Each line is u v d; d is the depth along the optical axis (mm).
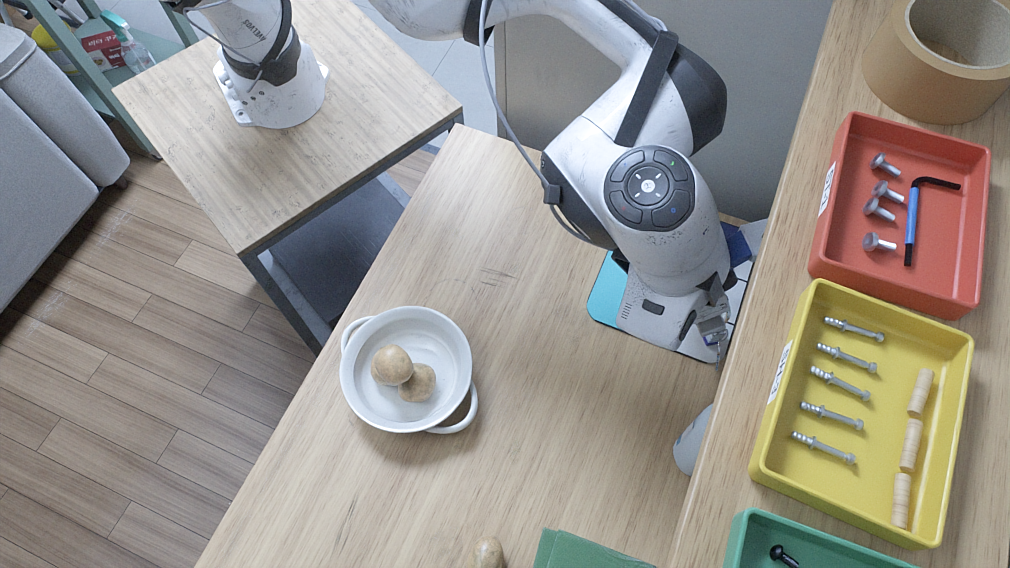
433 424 801
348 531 796
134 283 1902
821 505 365
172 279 1906
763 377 411
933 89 474
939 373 408
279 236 1101
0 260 1677
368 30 1276
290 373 1775
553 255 963
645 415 855
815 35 739
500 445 840
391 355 786
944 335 405
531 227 985
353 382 836
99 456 1681
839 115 504
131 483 1650
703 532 371
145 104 1199
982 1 495
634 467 826
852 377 408
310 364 1785
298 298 1708
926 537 356
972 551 365
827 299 427
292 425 855
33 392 1759
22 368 1789
